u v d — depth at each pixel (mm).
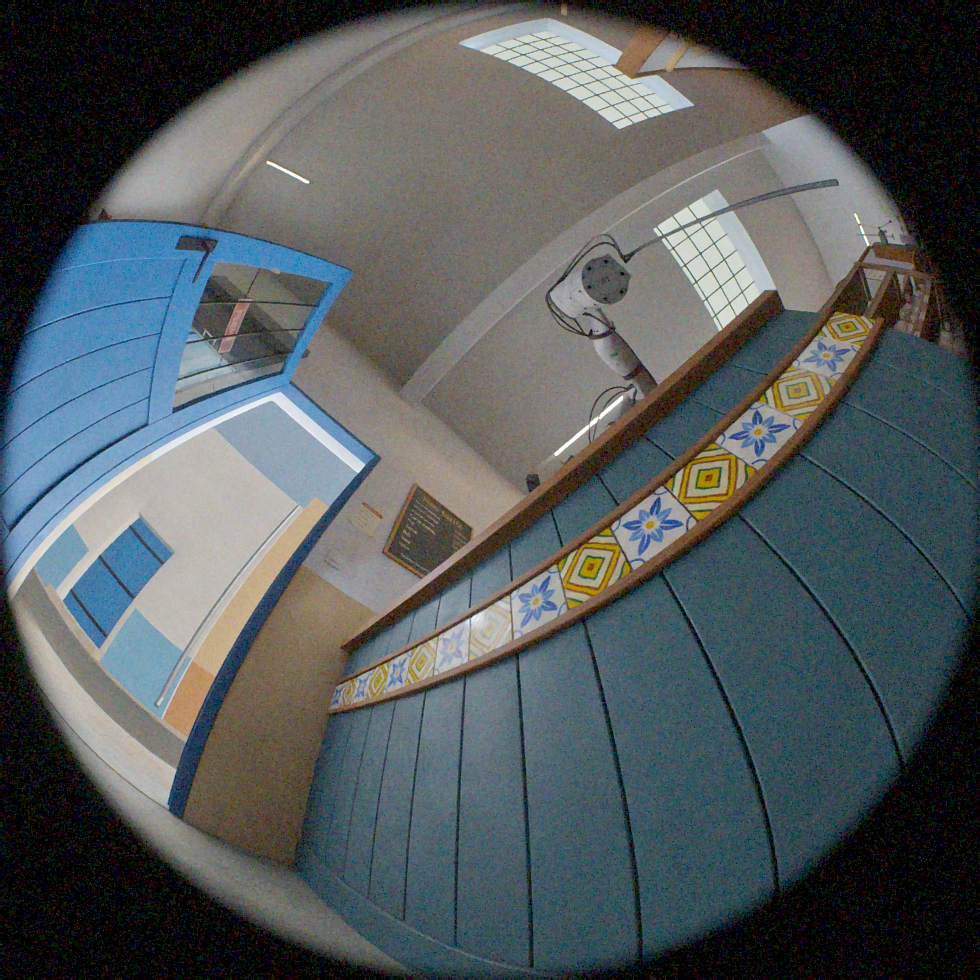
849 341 171
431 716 406
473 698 379
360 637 852
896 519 86
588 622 338
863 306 588
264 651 689
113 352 262
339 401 2024
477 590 585
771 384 293
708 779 114
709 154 1155
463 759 298
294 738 556
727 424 332
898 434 96
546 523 561
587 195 2046
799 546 180
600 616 331
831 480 172
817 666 107
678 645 231
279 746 499
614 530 402
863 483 134
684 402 455
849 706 59
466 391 3316
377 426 2243
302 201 1854
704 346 435
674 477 370
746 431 301
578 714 255
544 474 3887
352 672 772
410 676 525
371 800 313
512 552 584
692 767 133
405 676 538
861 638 82
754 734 115
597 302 421
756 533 238
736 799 82
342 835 255
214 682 501
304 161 1477
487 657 406
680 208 1956
